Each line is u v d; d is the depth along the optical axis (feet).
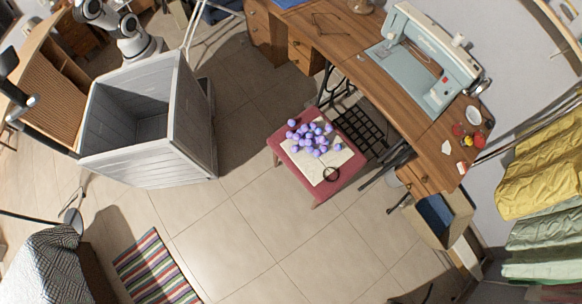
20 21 2.777
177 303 3.656
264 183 4.564
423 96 2.364
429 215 3.896
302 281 3.927
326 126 3.280
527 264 1.252
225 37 5.937
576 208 0.977
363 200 4.455
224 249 4.114
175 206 4.369
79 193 4.352
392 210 4.212
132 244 4.009
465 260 3.436
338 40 2.641
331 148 3.274
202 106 3.917
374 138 4.907
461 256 3.473
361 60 2.525
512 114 2.160
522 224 1.836
